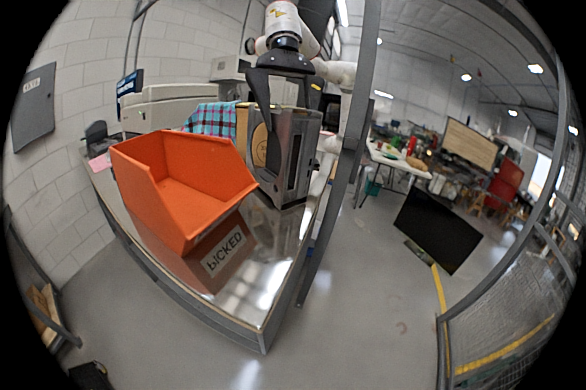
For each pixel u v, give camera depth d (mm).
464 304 564
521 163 2812
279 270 202
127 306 580
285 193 296
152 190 135
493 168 2285
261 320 140
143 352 382
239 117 439
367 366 577
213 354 572
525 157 2566
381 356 624
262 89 249
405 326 793
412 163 1606
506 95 3998
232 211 263
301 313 921
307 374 555
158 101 414
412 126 10833
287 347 704
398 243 1601
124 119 472
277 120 252
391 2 3308
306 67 270
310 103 284
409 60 8524
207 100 640
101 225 830
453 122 2292
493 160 2096
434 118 9807
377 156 1731
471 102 7645
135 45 624
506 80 2915
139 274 835
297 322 861
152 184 130
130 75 542
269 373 543
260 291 172
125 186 188
